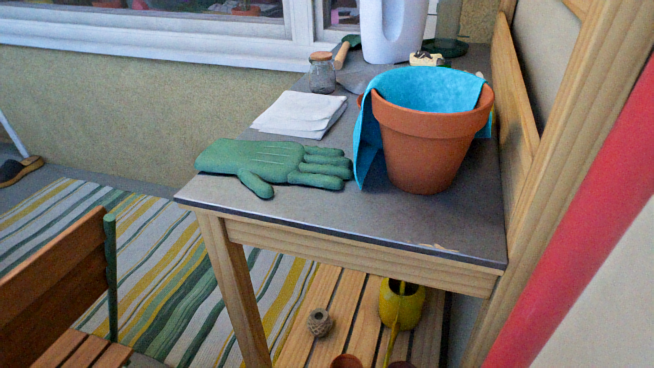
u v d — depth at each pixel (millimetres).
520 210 386
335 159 540
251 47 1358
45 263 473
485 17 1069
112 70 1596
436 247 415
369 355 944
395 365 852
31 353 542
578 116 297
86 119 1829
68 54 1616
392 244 427
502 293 436
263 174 512
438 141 421
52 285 487
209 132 1641
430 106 504
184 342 1222
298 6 1222
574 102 292
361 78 831
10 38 1601
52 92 1787
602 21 257
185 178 1869
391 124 425
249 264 1498
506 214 447
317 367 920
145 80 1575
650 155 127
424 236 430
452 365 1024
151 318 1297
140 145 1824
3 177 1925
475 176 527
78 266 555
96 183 1954
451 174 477
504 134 556
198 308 1328
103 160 1981
